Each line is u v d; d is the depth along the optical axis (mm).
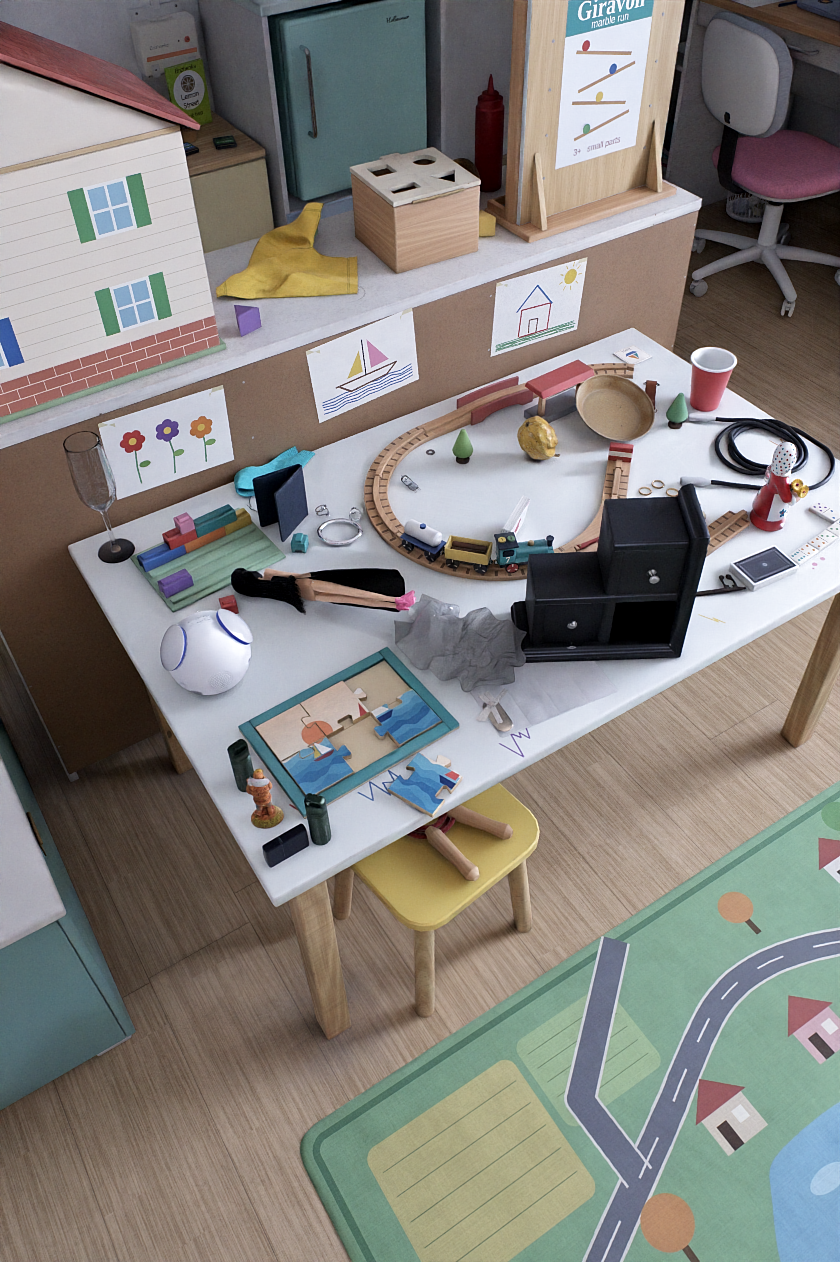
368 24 2839
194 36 2980
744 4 2981
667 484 1687
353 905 1798
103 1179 1499
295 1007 1672
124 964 1733
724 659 2178
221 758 1318
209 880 1840
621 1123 1530
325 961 1443
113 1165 1512
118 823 1931
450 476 1718
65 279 1397
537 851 1864
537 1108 1548
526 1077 1580
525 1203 1458
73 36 2879
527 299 1857
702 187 3656
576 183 1862
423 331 1770
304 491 1619
